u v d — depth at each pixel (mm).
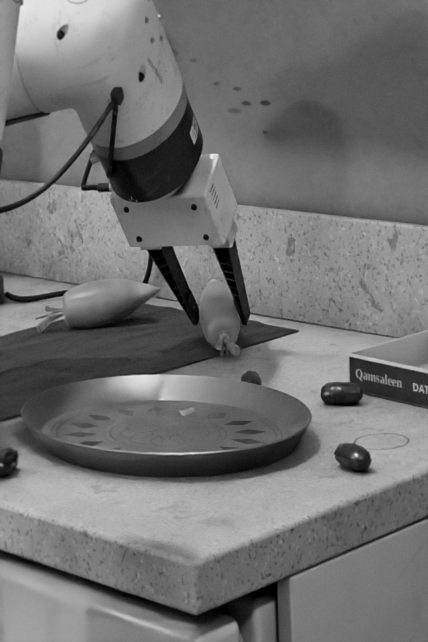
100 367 1963
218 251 1964
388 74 1999
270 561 1461
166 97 1820
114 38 1760
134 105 1801
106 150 1840
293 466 1614
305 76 2085
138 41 1774
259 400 1770
